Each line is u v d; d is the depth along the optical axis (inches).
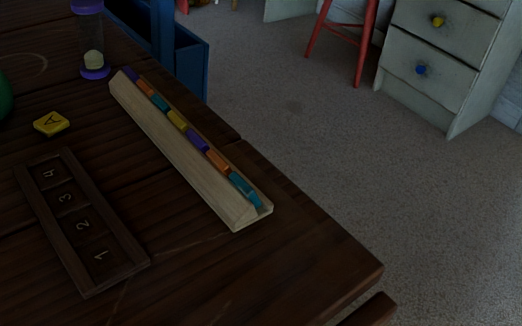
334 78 77.37
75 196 11.88
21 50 17.97
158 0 23.81
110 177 12.86
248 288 10.62
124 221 11.70
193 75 29.09
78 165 12.64
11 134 13.77
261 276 10.93
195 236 11.63
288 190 13.35
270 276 10.96
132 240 10.88
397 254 48.98
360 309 11.55
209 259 11.13
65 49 18.34
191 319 9.81
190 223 11.94
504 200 58.20
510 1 50.66
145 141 14.27
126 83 15.37
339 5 94.41
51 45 18.51
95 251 10.62
